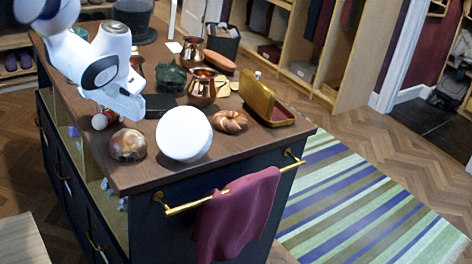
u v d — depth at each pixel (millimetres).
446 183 2770
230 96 1353
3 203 1806
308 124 1285
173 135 959
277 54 3883
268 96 1137
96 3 2864
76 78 819
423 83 4162
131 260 1053
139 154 951
